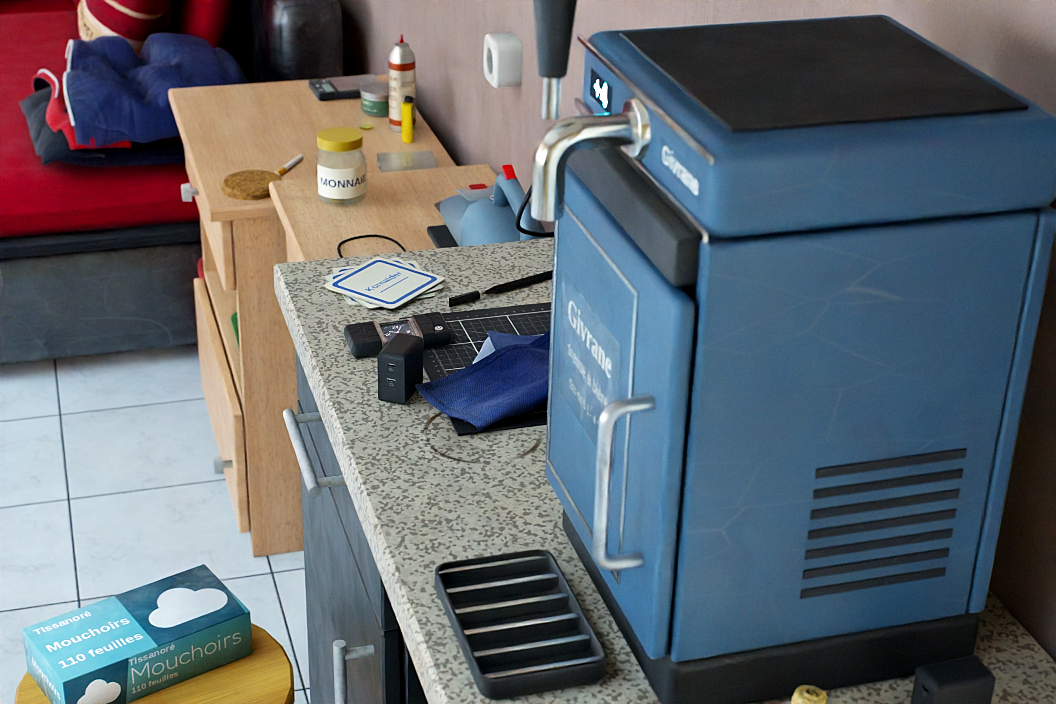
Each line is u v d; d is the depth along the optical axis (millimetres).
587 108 1178
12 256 3295
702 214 994
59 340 3402
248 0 3709
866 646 1179
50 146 3220
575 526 1266
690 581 1106
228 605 1913
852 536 1128
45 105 3358
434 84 3002
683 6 1824
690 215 1010
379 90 2947
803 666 1171
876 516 1126
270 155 2769
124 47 3393
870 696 1190
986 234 1045
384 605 1499
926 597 1174
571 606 1258
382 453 1469
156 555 2890
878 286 1040
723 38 1150
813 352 1049
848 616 1161
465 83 2785
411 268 1799
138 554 2891
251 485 2823
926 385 1087
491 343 1632
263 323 2693
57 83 3353
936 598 1177
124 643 1846
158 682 1865
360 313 1713
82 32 3721
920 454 1112
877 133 1000
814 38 1156
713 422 1051
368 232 2398
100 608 1902
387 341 1627
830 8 1491
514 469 1451
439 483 1427
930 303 1057
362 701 1672
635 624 1151
